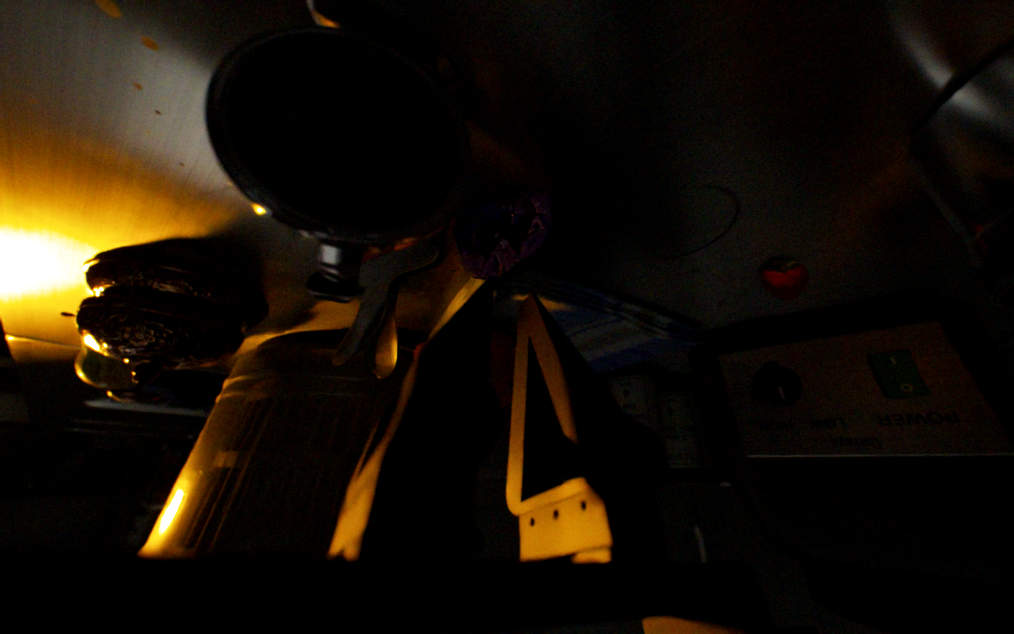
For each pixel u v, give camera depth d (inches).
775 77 4.51
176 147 5.61
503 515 26.50
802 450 9.63
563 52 4.27
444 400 2.36
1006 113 4.08
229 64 3.20
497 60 4.36
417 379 2.35
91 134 5.40
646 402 15.34
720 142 5.41
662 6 3.83
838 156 5.63
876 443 8.81
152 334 8.49
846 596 9.56
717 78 4.53
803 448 9.63
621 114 5.00
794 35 4.07
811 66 4.38
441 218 3.84
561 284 9.06
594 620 2.35
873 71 4.43
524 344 4.92
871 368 9.32
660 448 3.33
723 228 7.34
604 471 3.03
